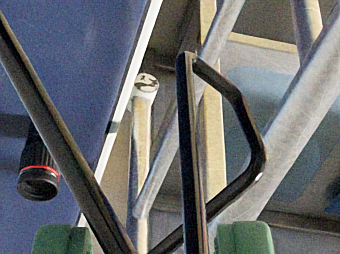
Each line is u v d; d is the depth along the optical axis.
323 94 0.333
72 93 0.665
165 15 1.458
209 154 0.901
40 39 0.614
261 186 0.389
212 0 1.082
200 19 1.053
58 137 0.162
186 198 0.190
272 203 1.350
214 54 0.545
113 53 0.629
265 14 1.345
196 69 0.270
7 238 0.858
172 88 1.511
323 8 1.335
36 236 0.157
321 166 1.263
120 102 0.765
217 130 0.929
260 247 0.151
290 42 1.398
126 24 0.606
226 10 0.513
